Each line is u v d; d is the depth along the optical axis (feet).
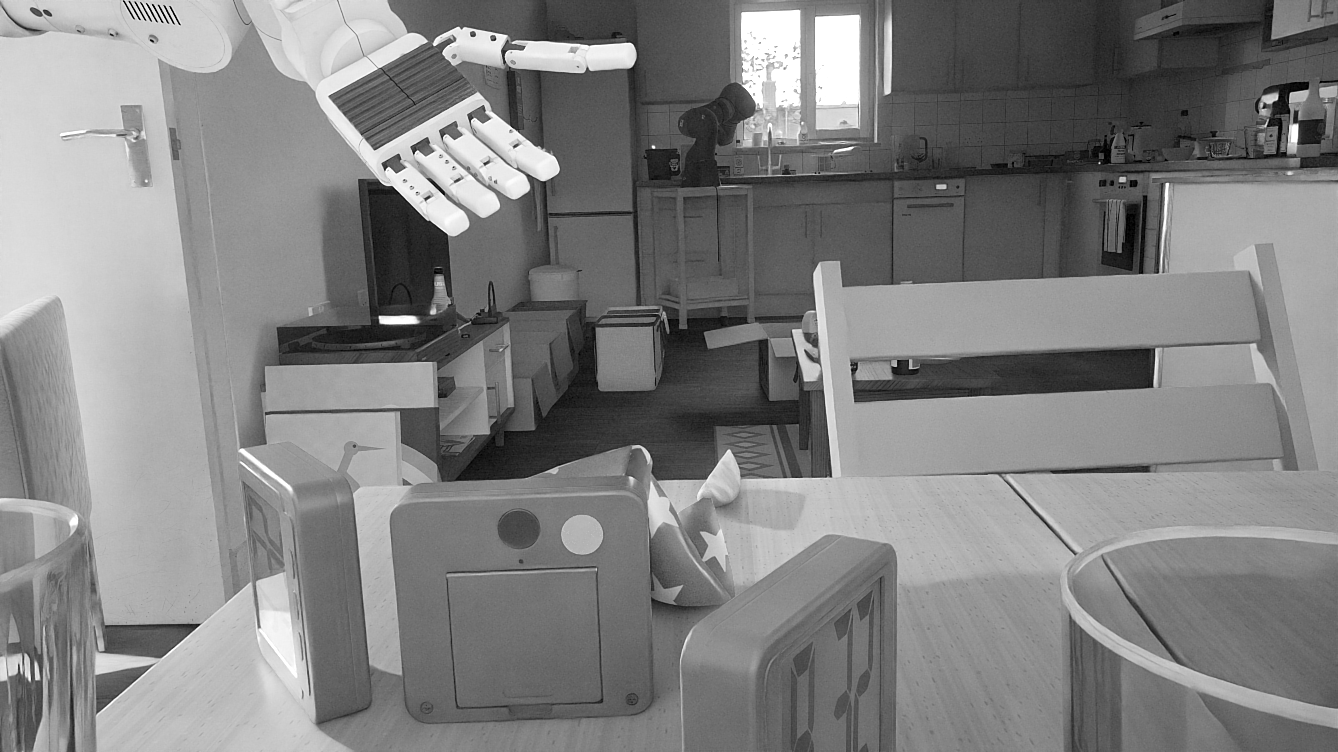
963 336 3.177
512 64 2.205
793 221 22.079
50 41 6.640
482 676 1.076
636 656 1.075
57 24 2.387
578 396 14.871
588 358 18.040
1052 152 23.328
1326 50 15.589
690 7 22.078
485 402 10.921
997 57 22.006
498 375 11.779
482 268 16.364
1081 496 1.767
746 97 20.449
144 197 6.806
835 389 3.072
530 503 1.041
